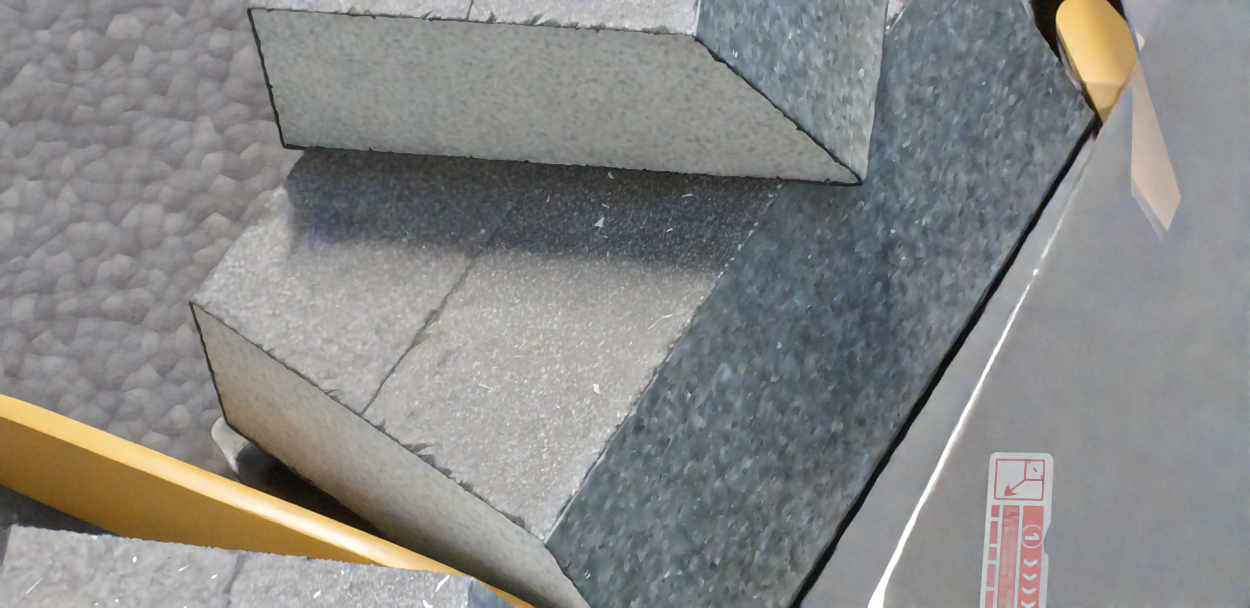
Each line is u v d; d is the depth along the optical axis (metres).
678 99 0.394
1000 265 0.420
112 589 0.370
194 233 0.452
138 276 0.449
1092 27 0.448
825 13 0.405
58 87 0.471
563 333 0.392
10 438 0.420
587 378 0.388
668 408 0.388
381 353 0.394
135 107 0.467
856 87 0.404
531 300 0.396
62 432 0.414
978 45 0.422
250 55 0.471
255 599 0.367
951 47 0.420
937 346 0.412
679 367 0.389
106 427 0.434
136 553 0.372
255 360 0.401
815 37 0.402
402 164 0.411
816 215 0.404
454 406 0.388
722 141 0.399
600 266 0.398
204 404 0.435
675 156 0.402
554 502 0.378
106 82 0.470
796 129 0.394
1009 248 0.421
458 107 0.403
